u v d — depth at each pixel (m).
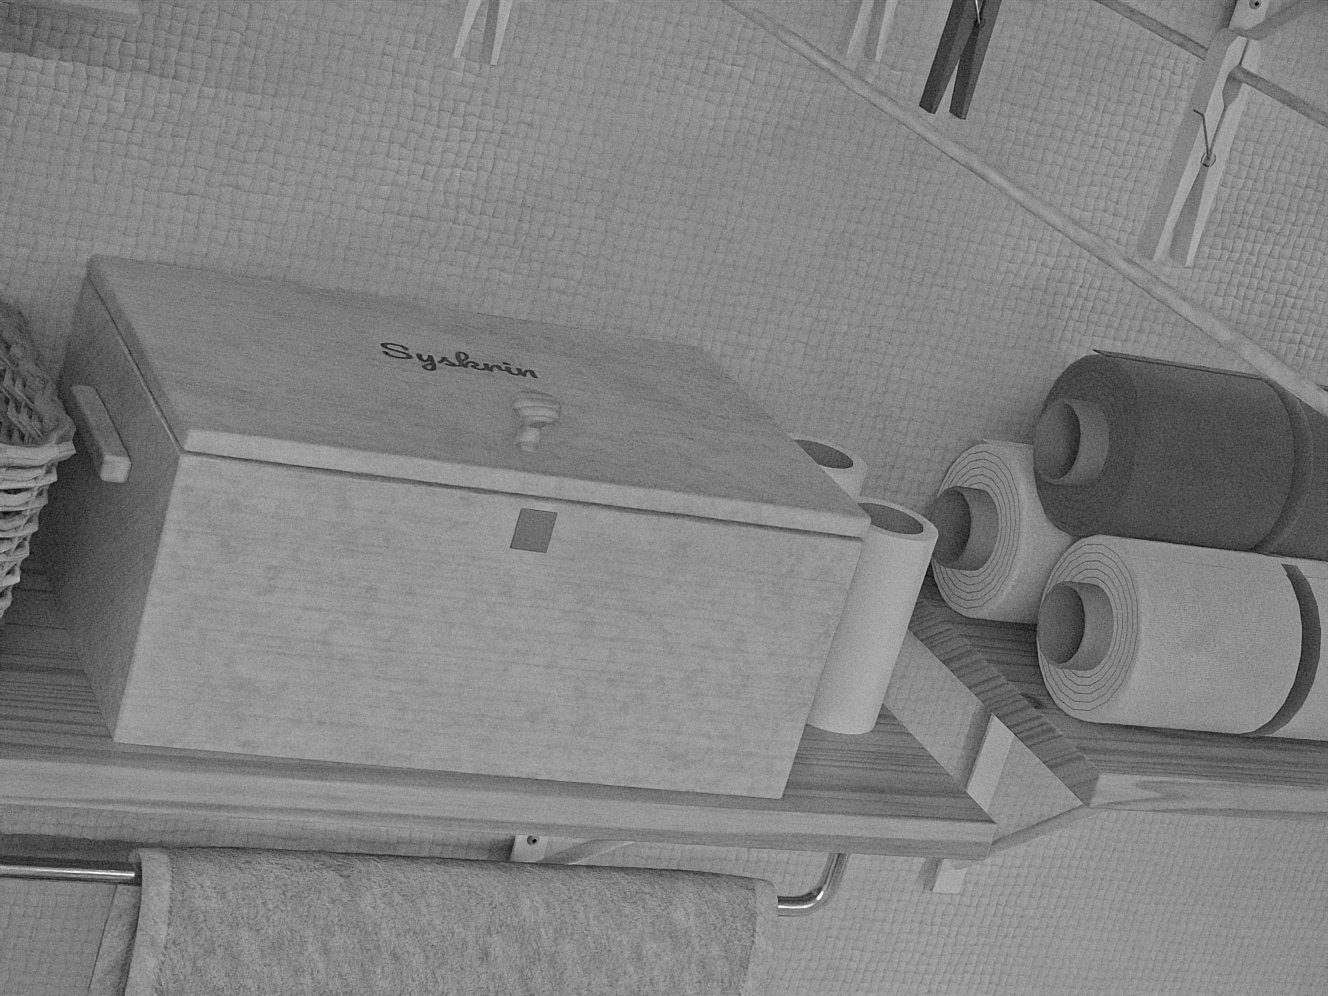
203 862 1.236
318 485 1.165
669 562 1.237
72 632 1.256
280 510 1.164
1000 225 1.510
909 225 1.490
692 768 1.284
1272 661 1.430
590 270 1.431
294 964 1.256
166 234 1.340
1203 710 1.431
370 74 1.346
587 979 1.321
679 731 1.274
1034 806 1.682
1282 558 1.463
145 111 1.312
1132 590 1.405
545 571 1.218
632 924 1.323
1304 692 1.444
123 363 1.232
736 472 1.270
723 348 1.478
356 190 1.367
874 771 1.366
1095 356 1.457
